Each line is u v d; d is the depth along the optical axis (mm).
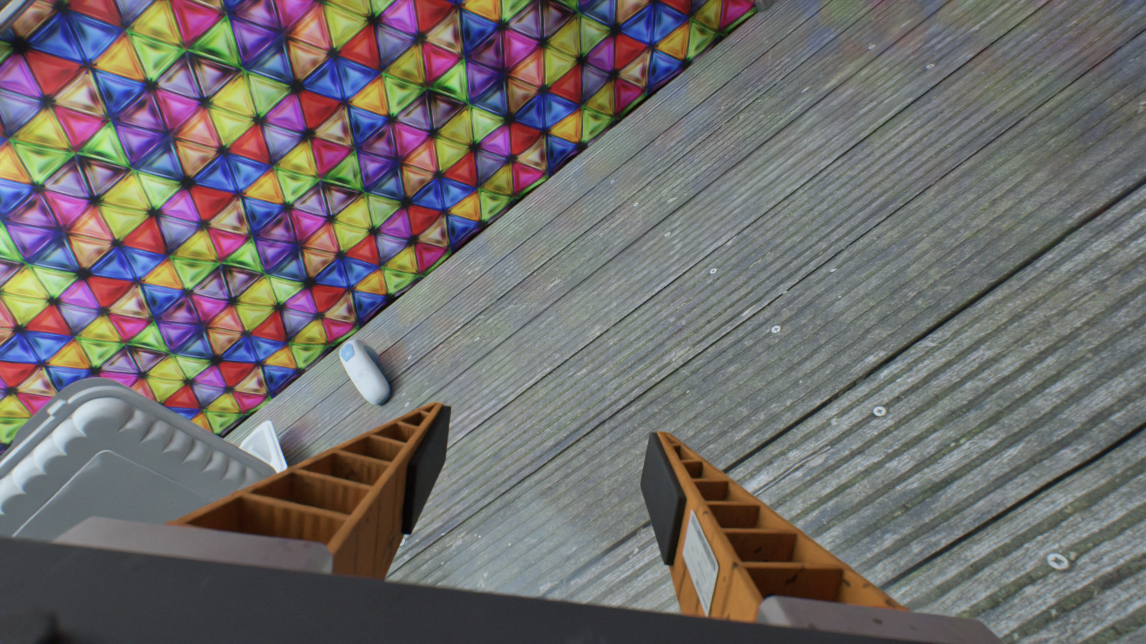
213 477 517
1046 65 394
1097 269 277
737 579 74
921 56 492
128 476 475
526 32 743
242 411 931
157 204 738
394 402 643
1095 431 233
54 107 652
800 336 359
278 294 846
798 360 347
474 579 383
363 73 722
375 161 785
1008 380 267
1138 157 305
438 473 124
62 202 703
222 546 59
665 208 577
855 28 599
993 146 372
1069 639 197
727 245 471
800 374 339
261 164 745
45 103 649
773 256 427
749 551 87
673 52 812
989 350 282
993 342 283
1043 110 368
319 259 838
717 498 106
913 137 425
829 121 508
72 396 461
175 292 801
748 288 419
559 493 391
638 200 626
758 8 801
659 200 597
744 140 576
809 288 383
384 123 764
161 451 488
